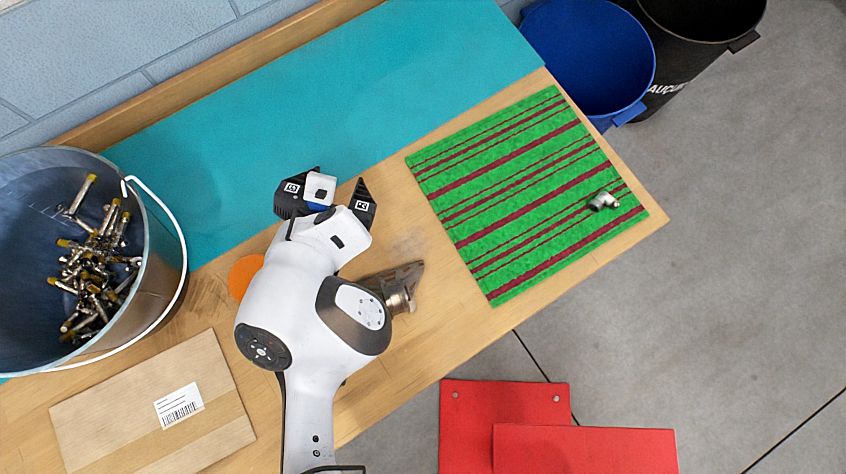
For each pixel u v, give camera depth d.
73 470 0.793
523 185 0.939
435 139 0.969
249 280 0.823
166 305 0.800
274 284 0.529
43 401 0.826
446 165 0.949
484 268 0.893
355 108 0.985
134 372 0.836
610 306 1.758
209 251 0.900
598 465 0.874
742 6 1.562
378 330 0.563
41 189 0.759
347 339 0.543
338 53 1.020
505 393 1.660
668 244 1.825
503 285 0.884
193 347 0.849
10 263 0.777
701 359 1.710
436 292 0.884
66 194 0.789
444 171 0.946
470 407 1.646
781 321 1.749
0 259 0.761
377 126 0.974
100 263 0.830
